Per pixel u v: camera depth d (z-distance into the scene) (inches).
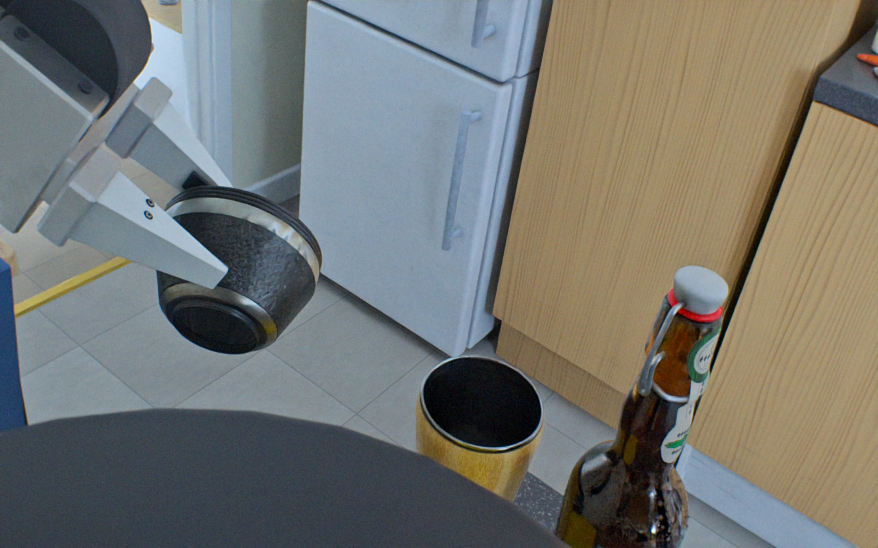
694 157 62.03
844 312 57.94
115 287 84.56
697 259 64.79
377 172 78.01
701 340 15.45
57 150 12.61
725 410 66.40
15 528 4.14
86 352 76.80
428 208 75.72
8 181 12.86
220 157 90.17
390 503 4.63
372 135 76.72
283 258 15.13
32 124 12.41
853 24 61.60
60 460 4.54
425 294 79.91
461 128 67.17
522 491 22.86
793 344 61.03
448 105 70.20
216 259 14.25
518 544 4.56
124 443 4.71
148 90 15.31
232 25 85.00
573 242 71.13
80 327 79.27
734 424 66.36
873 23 70.19
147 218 13.39
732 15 56.86
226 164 91.32
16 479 4.39
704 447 68.83
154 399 73.52
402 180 76.44
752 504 70.59
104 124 13.90
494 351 85.27
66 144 12.56
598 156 66.78
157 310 82.75
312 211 85.60
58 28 12.50
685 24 58.99
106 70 12.82
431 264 78.00
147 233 13.30
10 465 4.46
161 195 98.80
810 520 67.76
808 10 53.86
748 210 61.00
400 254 80.04
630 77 62.83
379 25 71.75
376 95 74.69
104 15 12.59
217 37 83.30
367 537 4.43
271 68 91.92
